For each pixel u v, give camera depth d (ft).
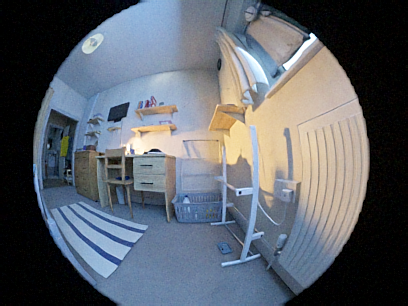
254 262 1.139
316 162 0.572
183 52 3.890
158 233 2.365
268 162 1.766
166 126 4.545
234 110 2.612
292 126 1.079
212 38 2.854
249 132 1.450
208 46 3.476
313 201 0.544
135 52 2.965
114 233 1.725
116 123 4.977
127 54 2.848
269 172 1.725
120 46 1.959
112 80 4.475
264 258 1.155
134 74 4.848
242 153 3.026
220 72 4.573
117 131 4.938
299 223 0.646
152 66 4.617
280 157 1.416
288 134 1.190
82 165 3.241
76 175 3.149
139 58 3.571
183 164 4.979
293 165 1.115
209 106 5.254
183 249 1.802
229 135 4.158
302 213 0.653
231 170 4.084
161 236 2.241
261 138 1.981
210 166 5.024
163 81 5.295
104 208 2.986
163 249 1.711
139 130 4.680
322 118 0.435
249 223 1.313
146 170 3.118
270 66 1.186
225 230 2.613
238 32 1.590
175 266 1.219
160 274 0.925
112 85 5.001
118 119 4.989
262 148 1.967
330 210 0.291
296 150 1.050
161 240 2.058
